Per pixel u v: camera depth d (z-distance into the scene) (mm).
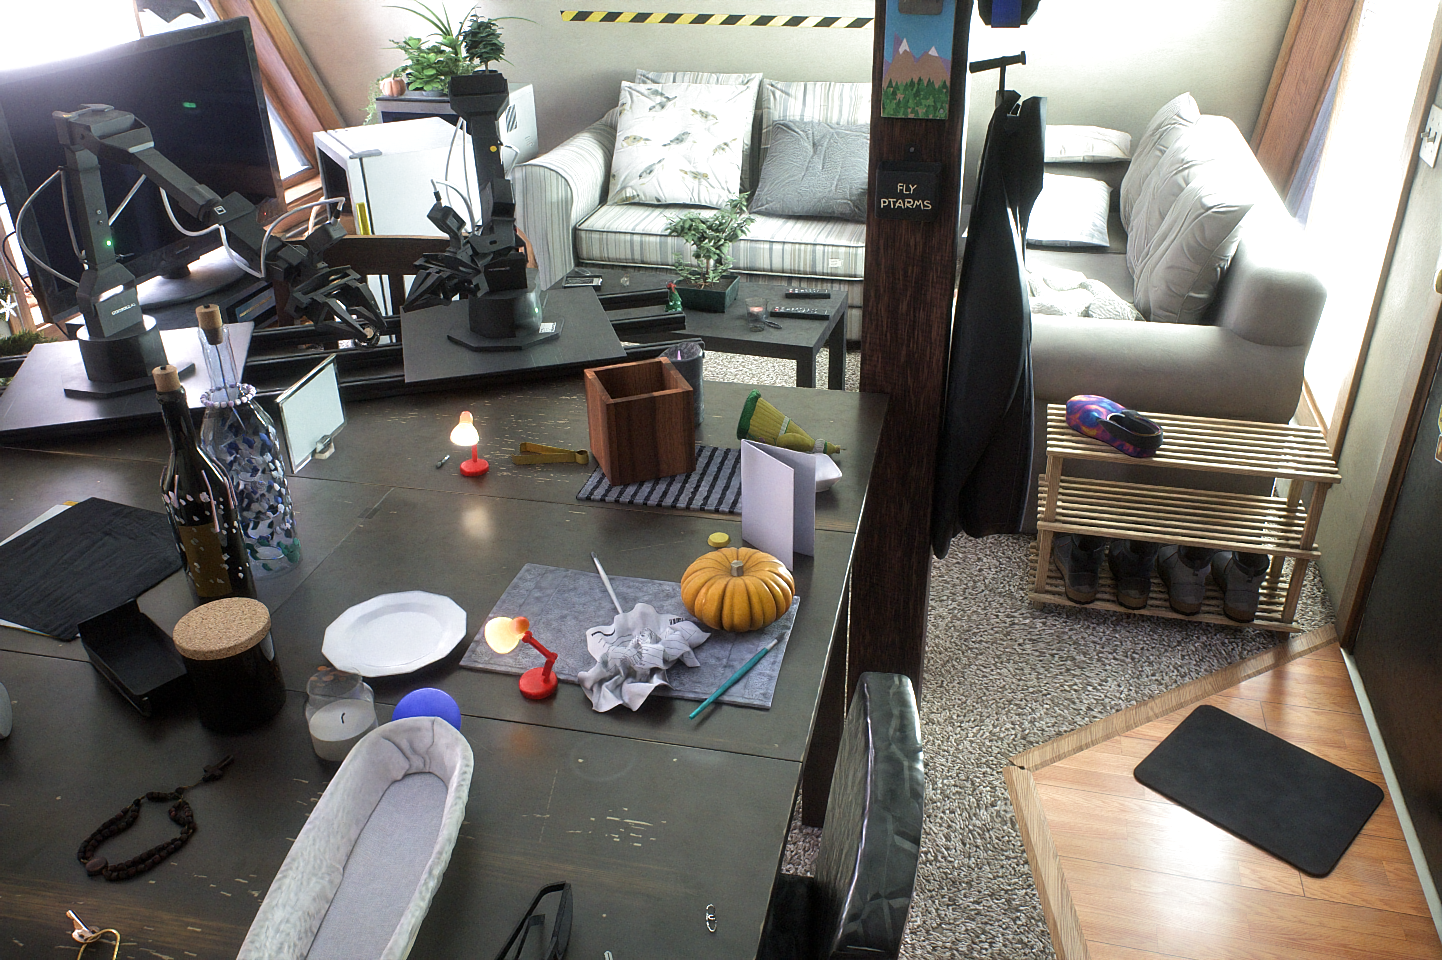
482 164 1980
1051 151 4386
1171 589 2870
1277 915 2131
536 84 5192
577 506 1665
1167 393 2939
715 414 1922
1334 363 3284
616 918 1031
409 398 1994
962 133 1770
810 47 4713
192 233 1811
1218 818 2330
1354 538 2847
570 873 1076
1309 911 2137
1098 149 4344
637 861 1087
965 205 5321
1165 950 2068
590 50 4957
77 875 1082
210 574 1403
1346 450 2987
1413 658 2389
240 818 1143
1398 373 2655
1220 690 2686
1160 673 2746
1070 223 4028
